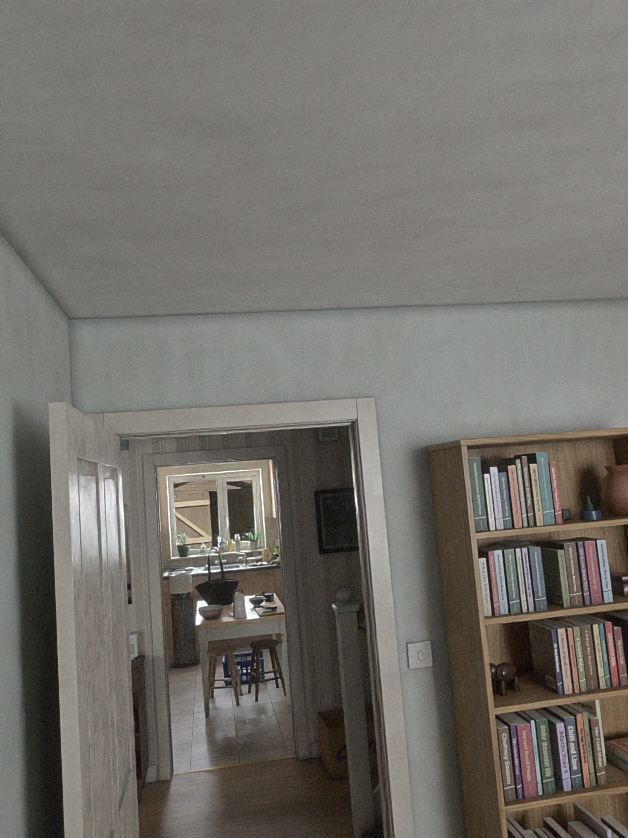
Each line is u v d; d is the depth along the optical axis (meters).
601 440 2.436
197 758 4.519
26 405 1.611
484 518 2.055
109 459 1.925
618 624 2.143
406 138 1.213
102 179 1.276
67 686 1.290
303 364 2.329
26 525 1.545
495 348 2.448
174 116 1.083
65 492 1.332
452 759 2.244
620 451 2.400
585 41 0.976
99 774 1.486
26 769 1.425
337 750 4.055
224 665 6.168
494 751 1.936
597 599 2.077
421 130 1.189
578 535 2.377
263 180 1.333
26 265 1.695
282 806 3.742
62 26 0.859
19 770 1.376
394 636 2.249
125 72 0.962
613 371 2.511
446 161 1.315
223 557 8.210
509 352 2.455
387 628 2.248
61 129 1.095
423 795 2.215
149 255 1.695
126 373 2.231
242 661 6.175
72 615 1.306
